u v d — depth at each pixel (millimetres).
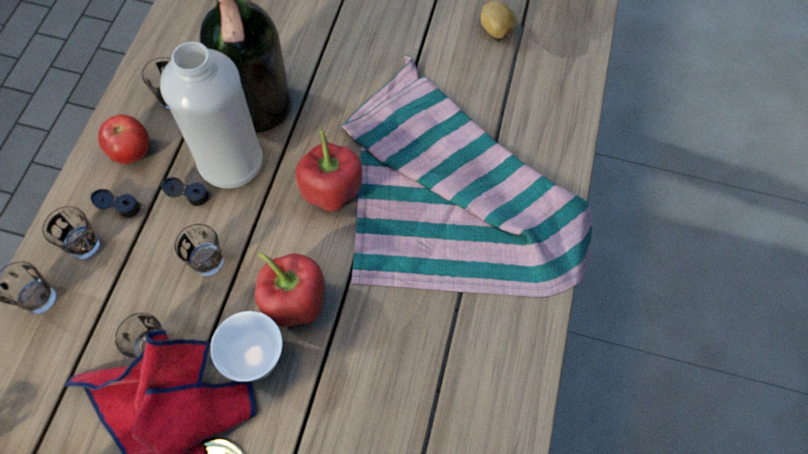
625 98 1882
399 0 1017
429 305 808
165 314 795
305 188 814
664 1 2043
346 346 784
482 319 803
